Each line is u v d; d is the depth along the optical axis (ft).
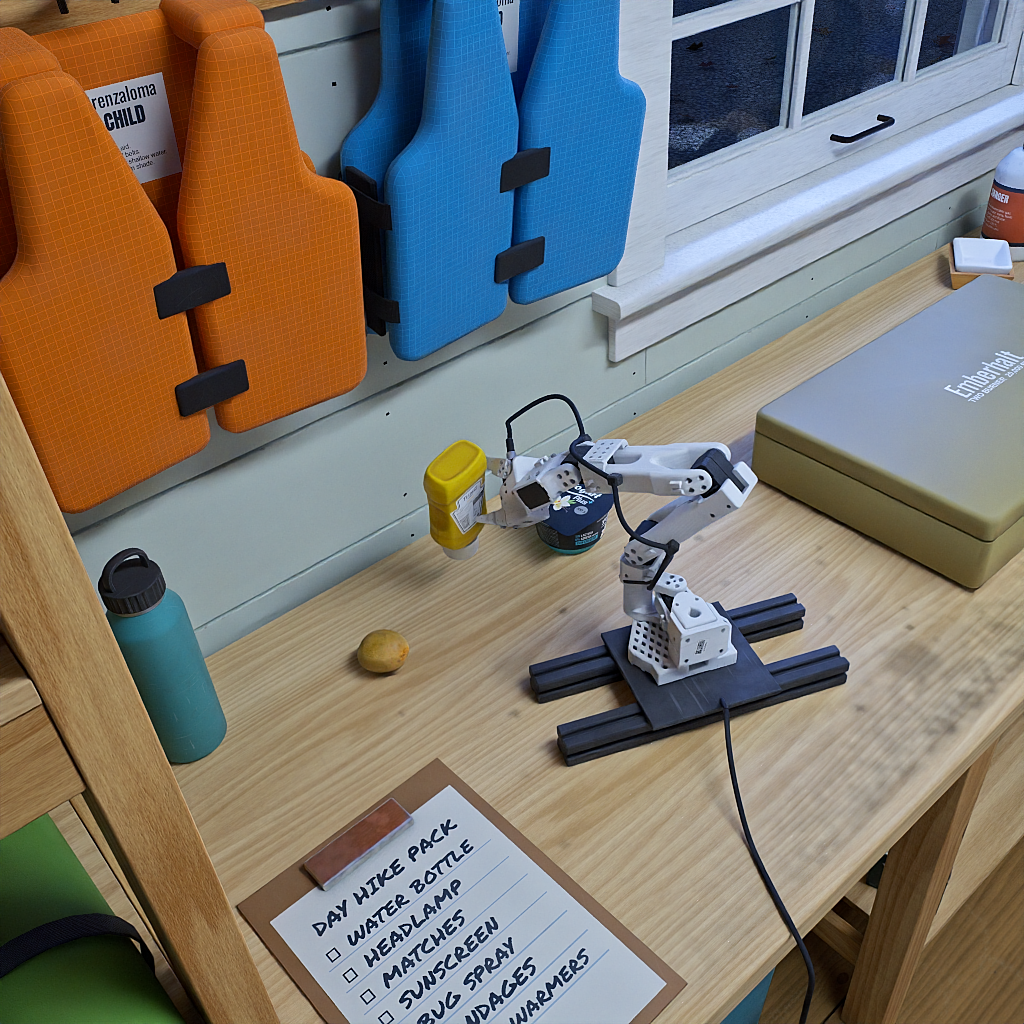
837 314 5.427
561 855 2.954
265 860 3.002
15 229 2.499
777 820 3.001
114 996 2.016
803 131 5.004
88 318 2.528
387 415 3.845
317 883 2.918
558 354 4.327
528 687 3.474
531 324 4.143
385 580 3.958
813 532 4.024
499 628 3.709
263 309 2.887
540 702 3.400
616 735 3.174
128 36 2.421
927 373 4.261
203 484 3.442
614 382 4.665
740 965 2.663
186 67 2.554
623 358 4.545
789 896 2.808
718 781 3.122
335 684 3.541
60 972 2.030
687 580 3.849
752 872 2.873
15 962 2.013
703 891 2.836
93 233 2.411
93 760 1.578
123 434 2.809
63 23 2.490
